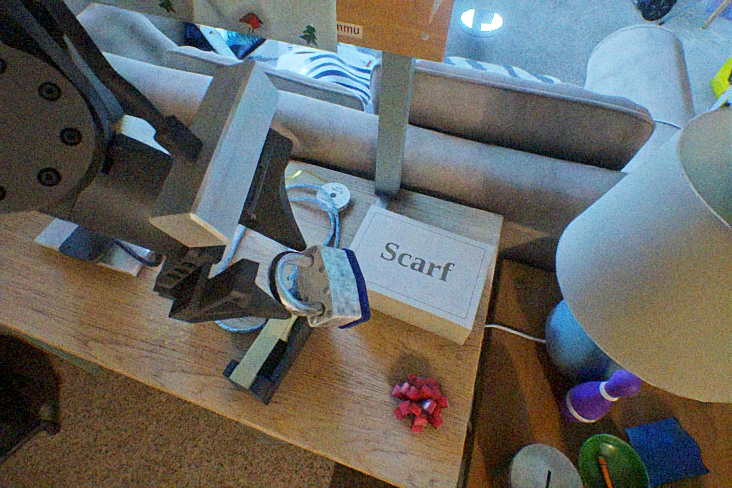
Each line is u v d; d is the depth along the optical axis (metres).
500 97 0.742
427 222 0.695
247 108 0.187
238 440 1.161
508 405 0.646
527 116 0.741
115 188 0.208
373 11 0.456
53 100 0.143
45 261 0.642
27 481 1.098
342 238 0.674
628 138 0.708
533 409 0.643
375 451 0.493
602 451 0.603
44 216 0.694
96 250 0.628
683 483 0.587
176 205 0.159
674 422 0.623
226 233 0.168
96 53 0.138
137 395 1.229
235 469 1.120
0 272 0.630
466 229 0.687
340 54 1.390
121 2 0.430
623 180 0.446
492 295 0.896
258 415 0.515
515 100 0.738
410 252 0.589
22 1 0.194
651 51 1.156
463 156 0.737
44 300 0.604
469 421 0.951
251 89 0.191
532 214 0.716
